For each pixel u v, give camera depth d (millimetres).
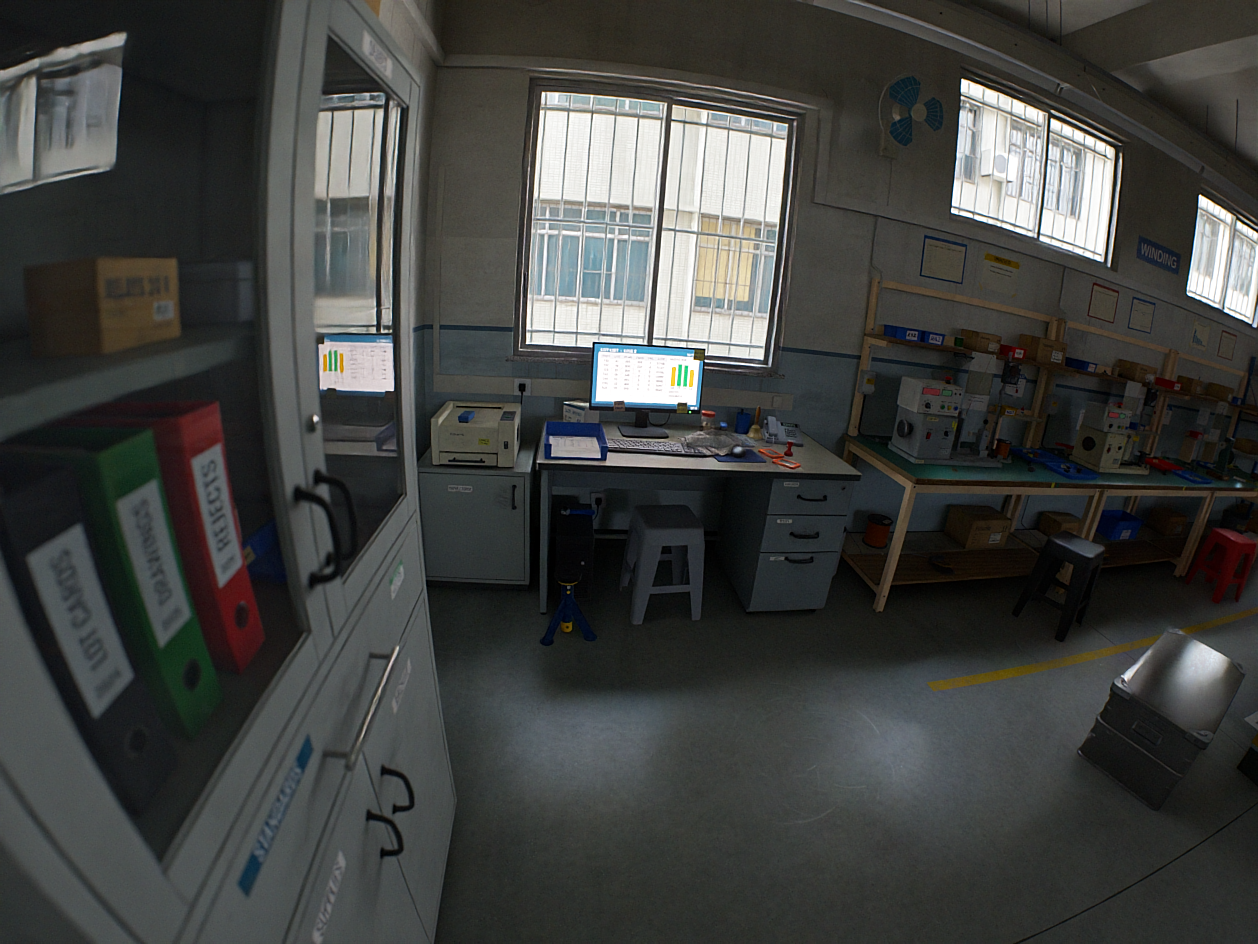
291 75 397
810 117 2386
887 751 1652
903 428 2510
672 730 1745
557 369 2670
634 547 2570
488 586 2491
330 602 609
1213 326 3075
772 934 1045
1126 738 1371
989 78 2411
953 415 2444
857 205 2519
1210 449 3352
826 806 1438
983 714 1804
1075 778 1435
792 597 2426
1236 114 2093
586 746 1645
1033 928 956
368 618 745
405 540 948
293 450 513
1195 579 2873
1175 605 2542
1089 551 2213
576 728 1719
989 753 1604
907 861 1225
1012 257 2729
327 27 436
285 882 410
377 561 792
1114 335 2941
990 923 998
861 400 2845
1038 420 2929
